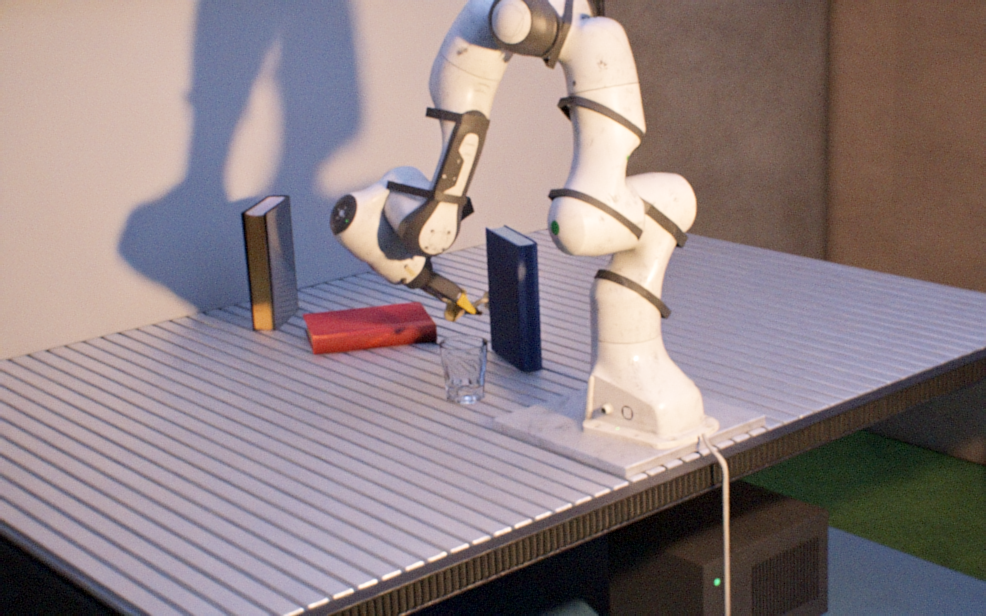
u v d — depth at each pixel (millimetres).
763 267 3548
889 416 2755
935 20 4467
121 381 2976
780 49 4620
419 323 3123
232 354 3109
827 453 4790
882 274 3451
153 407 2829
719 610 3090
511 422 2627
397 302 3405
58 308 3188
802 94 4717
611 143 2472
